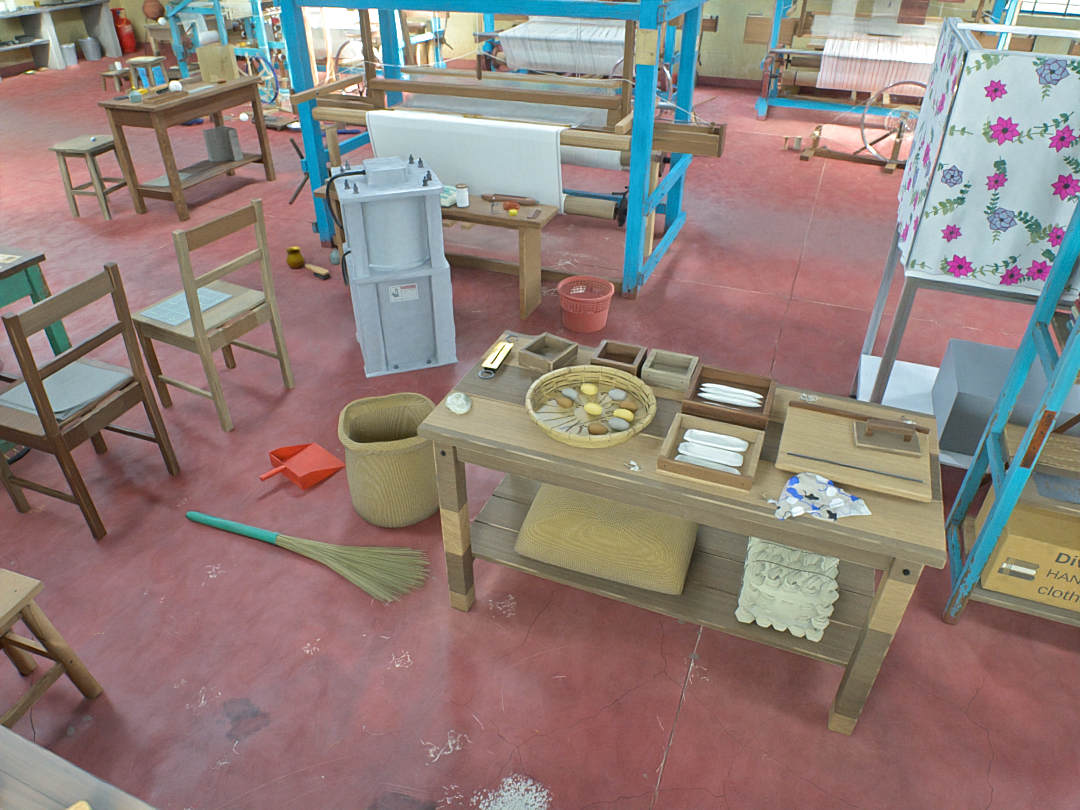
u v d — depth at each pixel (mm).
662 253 4277
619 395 1952
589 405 1906
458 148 3985
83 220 5148
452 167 4084
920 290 4144
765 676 2073
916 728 1932
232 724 1953
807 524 1587
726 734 1927
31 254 2699
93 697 2007
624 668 2100
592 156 4765
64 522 2598
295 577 2388
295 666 2106
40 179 5971
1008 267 2046
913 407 2775
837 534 1568
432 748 1898
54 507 2664
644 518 2066
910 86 6577
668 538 2033
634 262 3925
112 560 2447
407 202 3066
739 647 2156
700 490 1680
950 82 1978
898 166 6062
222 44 7923
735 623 1983
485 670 2096
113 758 1868
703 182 5748
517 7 3470
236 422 3105
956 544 2329
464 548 2130
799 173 5950
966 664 2095
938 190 2024
